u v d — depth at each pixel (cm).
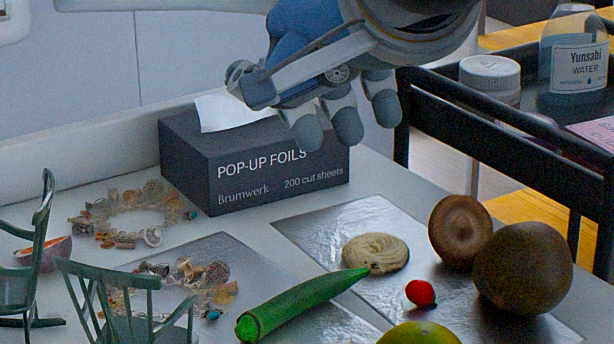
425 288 89.0
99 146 115.8
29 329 88.0
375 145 183.3
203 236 104.7
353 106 94.4
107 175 117.4
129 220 109.0
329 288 91.3
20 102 156.8
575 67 119.5
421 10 60.8
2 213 112.9
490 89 116.9
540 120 101.3
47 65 156.4
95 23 156.9
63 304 96.4
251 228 105.1
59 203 113.7
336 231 102.9
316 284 91.2
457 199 95.3
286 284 95.6
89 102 160.7
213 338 89.4
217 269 95.8
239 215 107.7
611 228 94.8
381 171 113.1
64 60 157.1
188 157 109.4
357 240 98.3
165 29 161.3
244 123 111.5
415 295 89.0
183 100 118.5
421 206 105.5
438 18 69.7
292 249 100.8
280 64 63.1
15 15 114.2
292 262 98.8
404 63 68.3
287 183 109.1
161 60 162.8
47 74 156.8
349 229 102.9
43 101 158.0
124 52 160.1
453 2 59.6
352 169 114.2
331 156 109.6
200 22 163.1
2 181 113.1
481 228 93.7
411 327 75.2
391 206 106.1
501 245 84.2
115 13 157.5
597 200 97.3
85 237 106.8
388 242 97.5
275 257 99.9
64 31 155.6
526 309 83.3
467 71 118.1
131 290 96.6
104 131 115.5
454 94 110.8
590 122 106.5
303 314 91.1
